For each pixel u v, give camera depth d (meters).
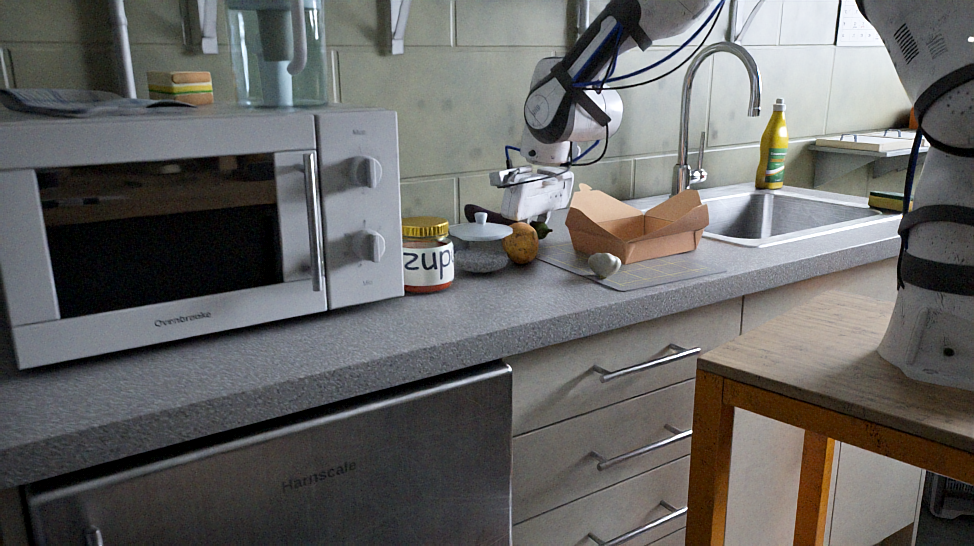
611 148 1.804
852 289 1.489
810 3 2.082
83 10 1.161
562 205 1.468
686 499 1.343
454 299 1.101
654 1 1.108
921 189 0.962
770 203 1.910
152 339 0.895
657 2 1.108
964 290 0.928
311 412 0.875
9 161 0.780
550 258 1.311
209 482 0.806
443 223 1.118
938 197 0.935
